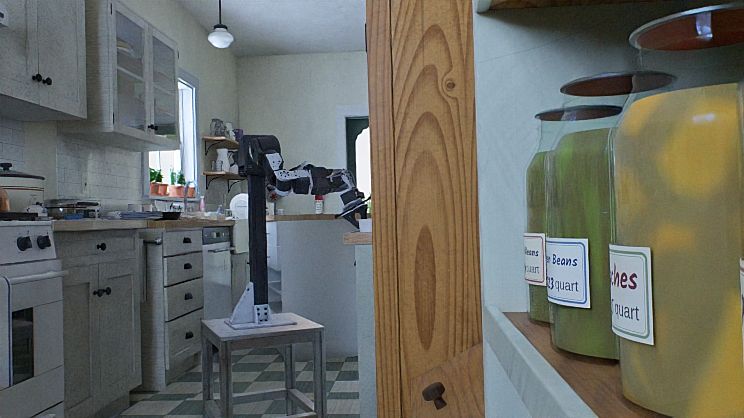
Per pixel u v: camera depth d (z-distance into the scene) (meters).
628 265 0.269
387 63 1.148
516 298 0.574
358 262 2.170
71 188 3.543
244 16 5.668
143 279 3.316
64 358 2.420
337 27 6.068
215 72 6.241
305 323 2.536
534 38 0.577
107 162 3.969
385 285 1.143
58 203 2.834
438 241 1.143
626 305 0.272
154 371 3.354
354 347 4.063
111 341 2.794
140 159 4.450
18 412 2.002
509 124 0.577
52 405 2.189
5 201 2.091
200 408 3.011
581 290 0.365
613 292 0.286
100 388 2.670
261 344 2.346
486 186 0.578
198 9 5.449
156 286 3.360
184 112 5.561
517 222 0.575
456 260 1.140
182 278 3.588
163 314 3.356
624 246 0.272
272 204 6.296
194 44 5.656
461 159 1.142
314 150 6.966
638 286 0.264
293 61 6.997
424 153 1.147
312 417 2.419
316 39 6.451
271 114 7.007
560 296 0.380
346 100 6.948
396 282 1.141
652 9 0.569
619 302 0.278
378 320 1.143
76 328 2.511
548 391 0.297
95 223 2.580
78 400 2.511
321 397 2.441
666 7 0.568
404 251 1.147
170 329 3.393
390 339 1.141
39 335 2.125
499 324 0.476
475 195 1.139
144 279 3.317
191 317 3.713
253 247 2.534
